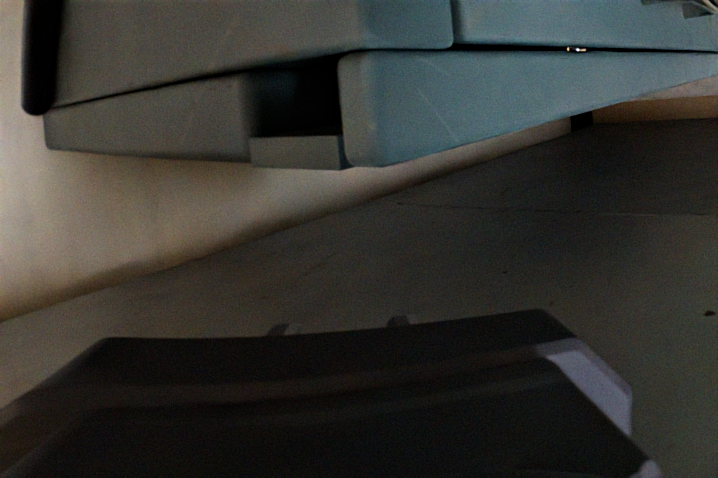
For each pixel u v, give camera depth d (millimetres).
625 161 602
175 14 128
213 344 65
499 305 237
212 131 121
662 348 188
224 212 356
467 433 56
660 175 506
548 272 276
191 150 127
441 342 81
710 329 200
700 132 793
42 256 221
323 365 66
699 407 151
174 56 129
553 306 232
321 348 72
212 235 343
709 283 244
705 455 129
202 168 343
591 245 315
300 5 103
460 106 122
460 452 52
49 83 196
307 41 102
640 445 135
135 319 209
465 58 126
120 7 148
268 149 110
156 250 298
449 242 341
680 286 244
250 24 111
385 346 76
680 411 150
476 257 307
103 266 258
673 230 335
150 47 137
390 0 102
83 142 176
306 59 108
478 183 542
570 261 290
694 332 198
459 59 124
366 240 354
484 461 51
